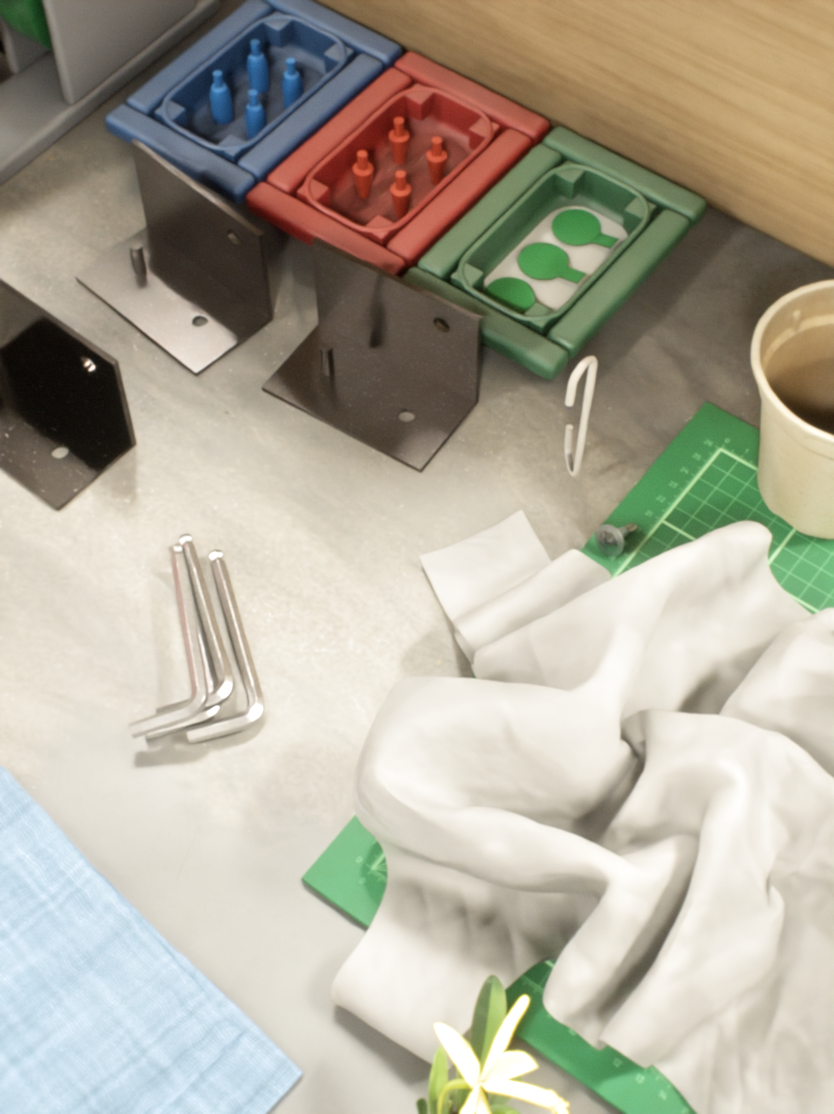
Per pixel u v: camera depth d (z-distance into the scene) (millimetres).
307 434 825
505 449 819
